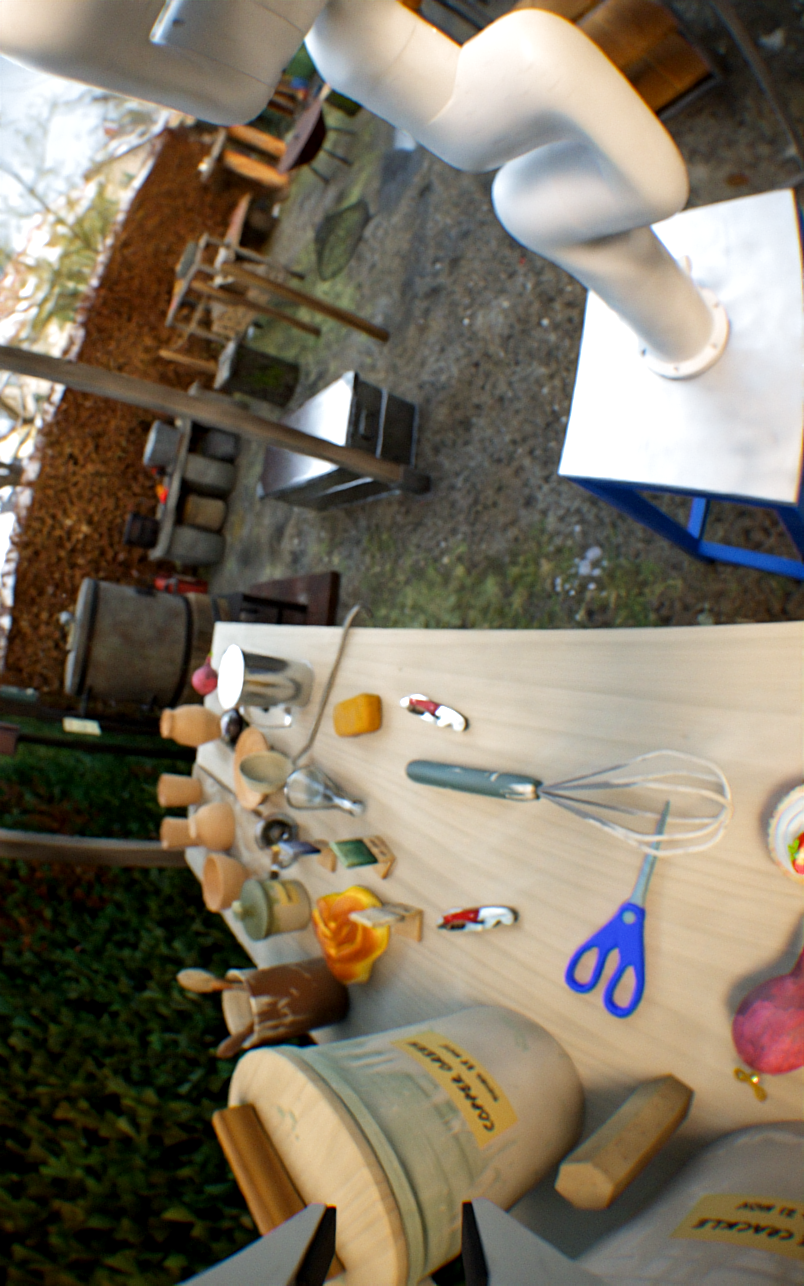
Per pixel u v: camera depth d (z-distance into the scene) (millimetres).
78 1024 626
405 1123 186
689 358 405
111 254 4383
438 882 469
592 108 186
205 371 5031
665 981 218
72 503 4126
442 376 1833
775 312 312
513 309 1506
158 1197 293
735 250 347
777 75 485
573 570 1167
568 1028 265
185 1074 566
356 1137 171
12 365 1197
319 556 2477
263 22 171
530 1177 150
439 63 216
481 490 1544
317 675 818
